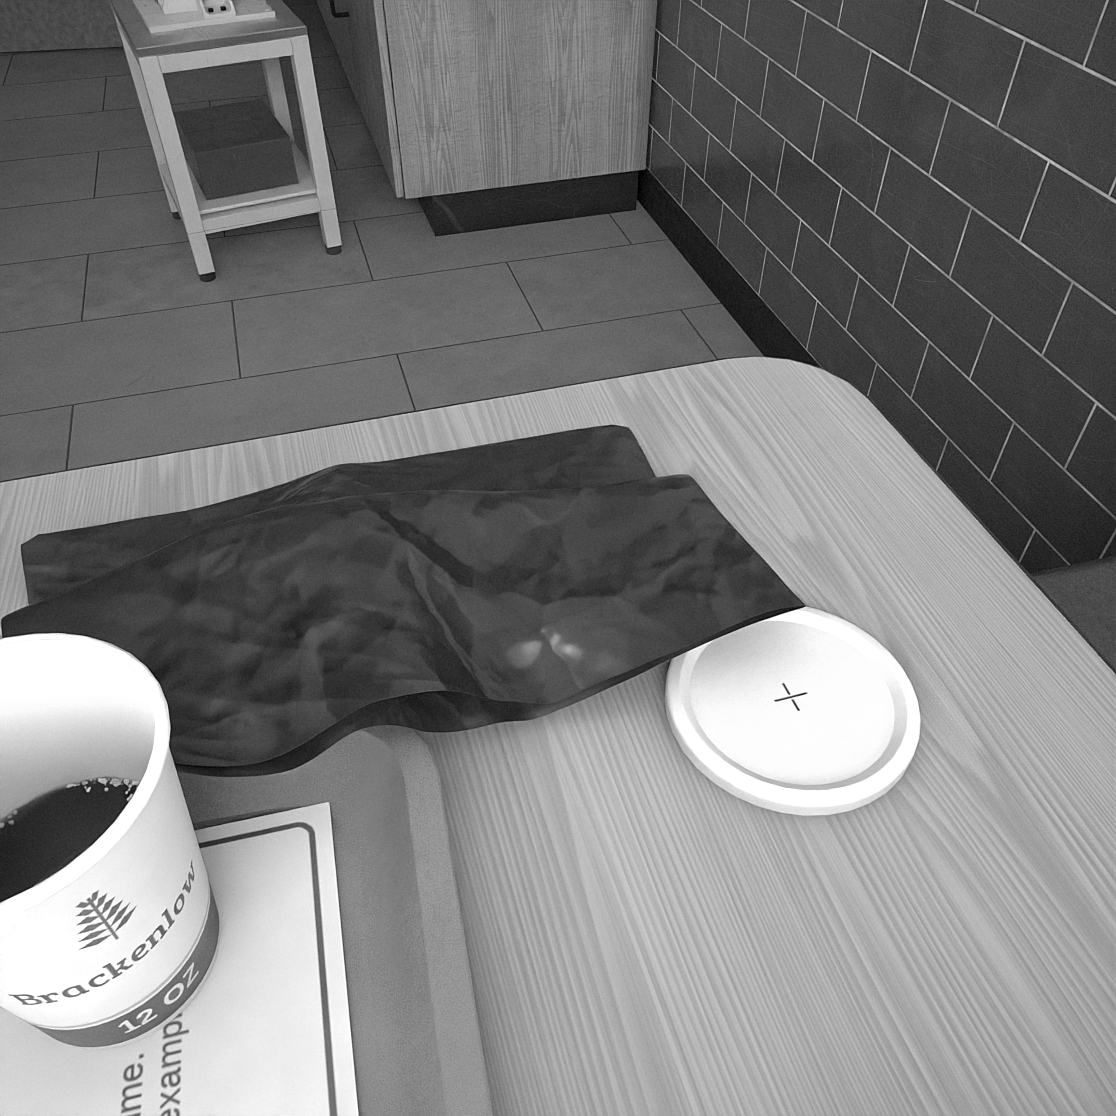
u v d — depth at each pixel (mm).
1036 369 1186
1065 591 810
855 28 1400
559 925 306
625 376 526
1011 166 1159
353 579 351
